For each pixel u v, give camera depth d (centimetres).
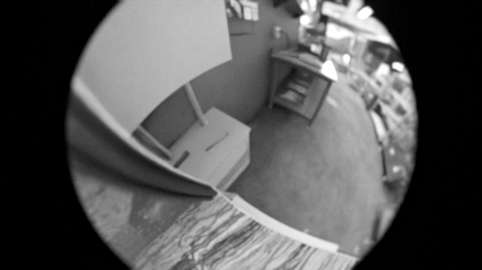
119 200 5.0
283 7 52.2
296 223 61.3
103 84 5.6
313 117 106.4
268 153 110.6
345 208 51.1
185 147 51.3
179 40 15.6
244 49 61.5
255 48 69.2
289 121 133.2
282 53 90.5
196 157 47.7
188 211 24.4
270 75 117.2
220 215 24.2
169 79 20.4
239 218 23.5
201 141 52.9
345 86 204.8
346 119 126.3
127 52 7.2
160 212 14.2
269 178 94.8
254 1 32.8
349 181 69.1
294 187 85.2
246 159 84.7
